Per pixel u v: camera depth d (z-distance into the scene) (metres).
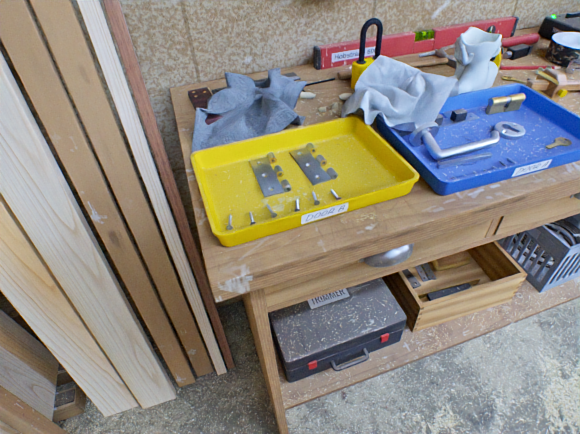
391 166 0.601
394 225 0.522
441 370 1.270
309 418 1.175
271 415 1.186
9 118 0.645
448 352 1.316
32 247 0.801
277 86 0.757
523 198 0.569
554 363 1.269
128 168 0.789
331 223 0.529
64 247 0.811
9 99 0.629
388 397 1.213
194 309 1.074
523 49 0.919
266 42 0.880
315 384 1.036
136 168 0.980
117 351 1.030
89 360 1.031
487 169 0.602
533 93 0.726
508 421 1.145
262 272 0.477
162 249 0.934
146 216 0.867
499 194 0.562
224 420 1.179
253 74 0.911
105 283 0.896
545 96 0.760
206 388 1.254
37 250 0.819
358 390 1.233
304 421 1.169
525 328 1.370
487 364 1.278
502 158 0.622
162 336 1.095
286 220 0.500
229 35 0.843
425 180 0.585
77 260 0.838
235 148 0.627
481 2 0.993
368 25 0.744
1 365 0.972
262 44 0.880
